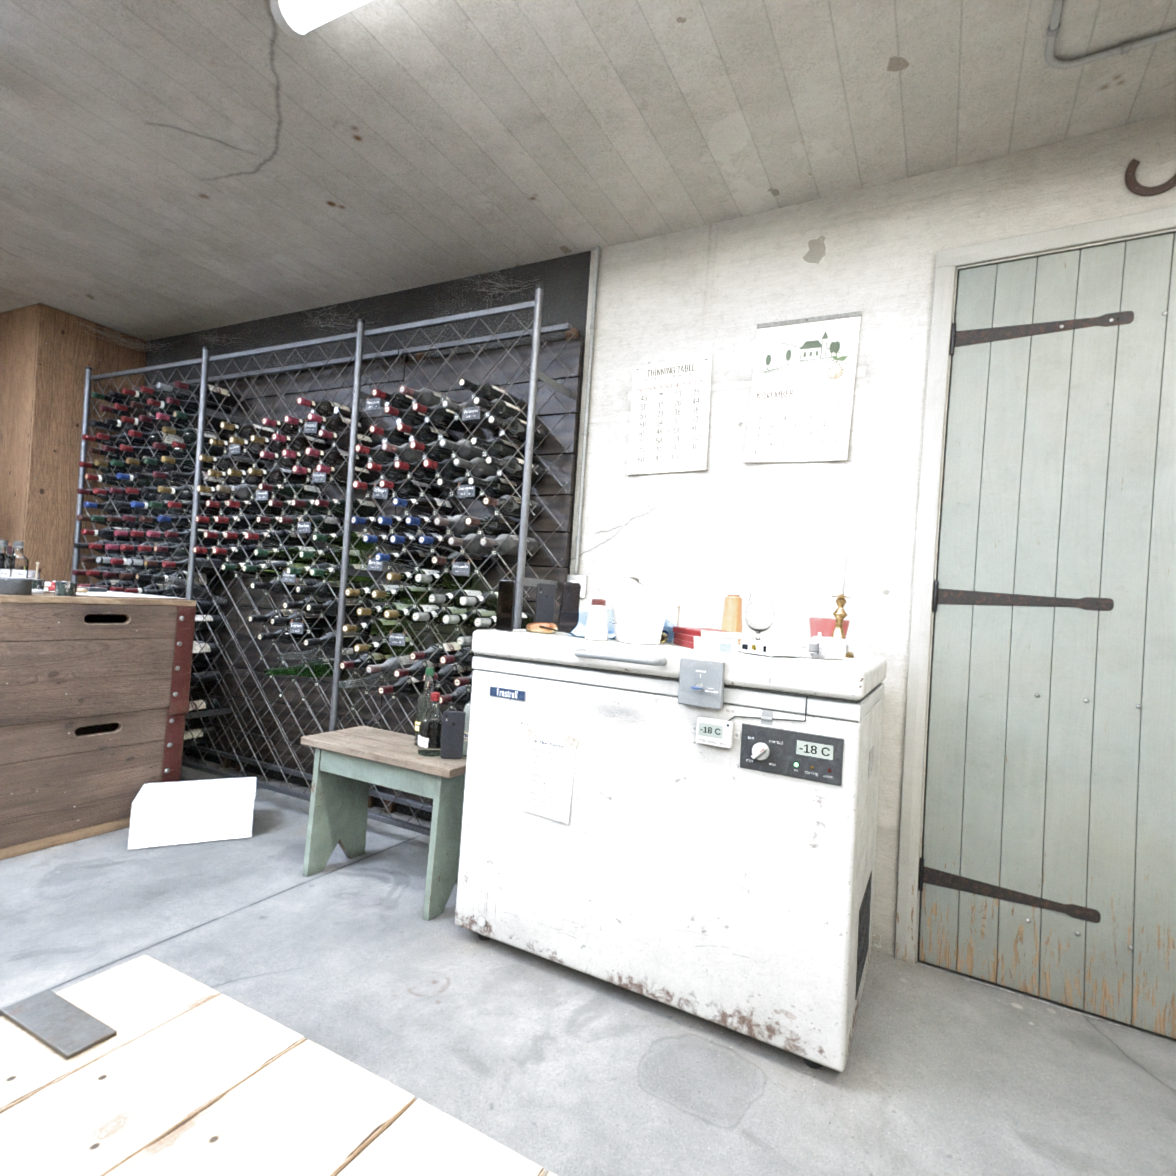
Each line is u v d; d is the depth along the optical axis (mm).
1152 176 1772
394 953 1792
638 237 2444
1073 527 1809
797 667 1461
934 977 1868
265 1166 481
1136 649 1738
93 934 1819
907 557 1990
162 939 1807
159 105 1966
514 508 2390
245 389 3424
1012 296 1899
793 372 2169
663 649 1618
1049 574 1828
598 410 2508
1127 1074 1544
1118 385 1780
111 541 3659
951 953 1900
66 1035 596
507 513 2389
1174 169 1753
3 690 2209
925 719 1942
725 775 1535
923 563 1956
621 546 2438
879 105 1768
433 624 2732
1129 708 1739
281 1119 520
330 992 1612
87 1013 625
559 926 1722
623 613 1727
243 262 2868
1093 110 1760
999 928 1850
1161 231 1756
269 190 2329
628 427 2445
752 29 1565
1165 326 1743
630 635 1702
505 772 1822
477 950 1830
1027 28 1535
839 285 2118
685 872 1570
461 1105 1291
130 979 684
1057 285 1852
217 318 3510
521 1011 1581
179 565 3209
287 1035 612
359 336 2683
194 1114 526
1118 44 1570
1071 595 1804
